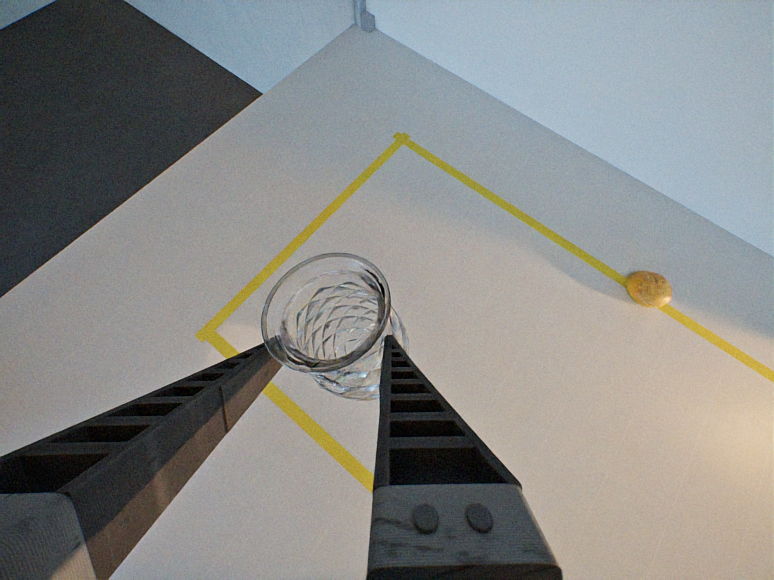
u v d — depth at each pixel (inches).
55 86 66.56
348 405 16.38
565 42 18.16
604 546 14.75
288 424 15.98
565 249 19.92
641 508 15.32
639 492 15.54
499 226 20.32
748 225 19.72
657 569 14.53
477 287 18.85
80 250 18.73
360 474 15.35
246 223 19.73
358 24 25.89
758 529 15.21
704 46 14.69
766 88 14.50
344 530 14.58
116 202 57.89
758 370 17.78
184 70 69.48
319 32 40.74
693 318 18.68
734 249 20.36
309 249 19.29
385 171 21.44
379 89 23.96
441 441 2.32
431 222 20.23
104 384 16.31
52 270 18.25
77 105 65.09
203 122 64.84
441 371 17.13
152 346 17.03
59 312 17.46
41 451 2.23
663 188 21.30
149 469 2.42
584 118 20.95
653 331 18.32
